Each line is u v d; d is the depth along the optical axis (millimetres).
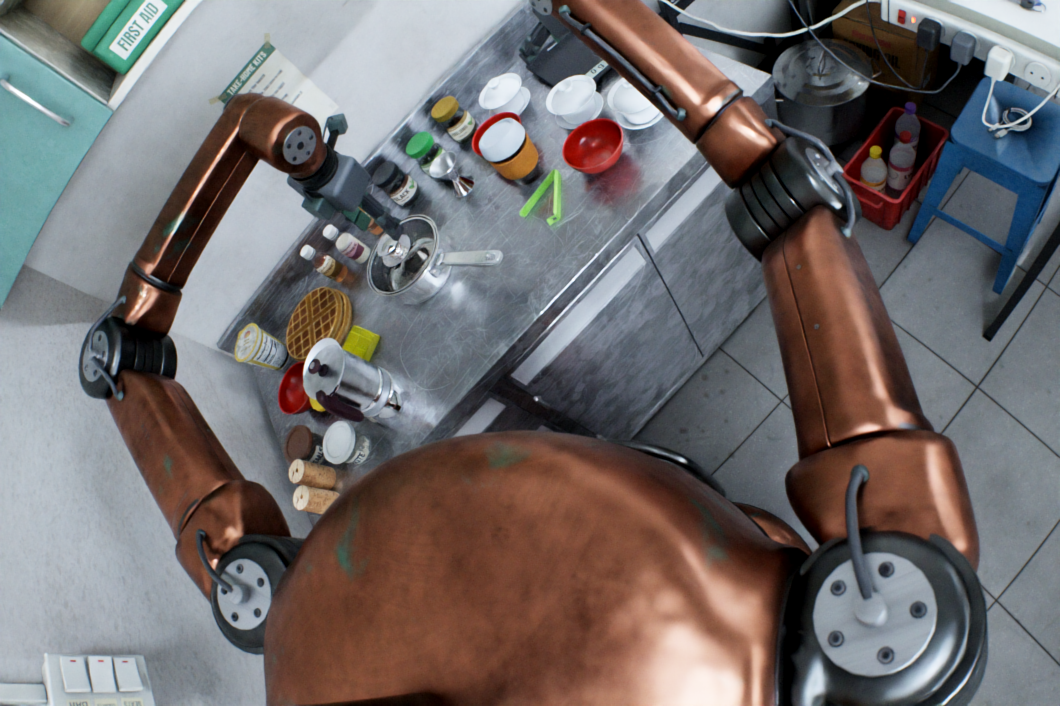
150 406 485
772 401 1449
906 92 1379
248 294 1164
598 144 922
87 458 647
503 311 904
